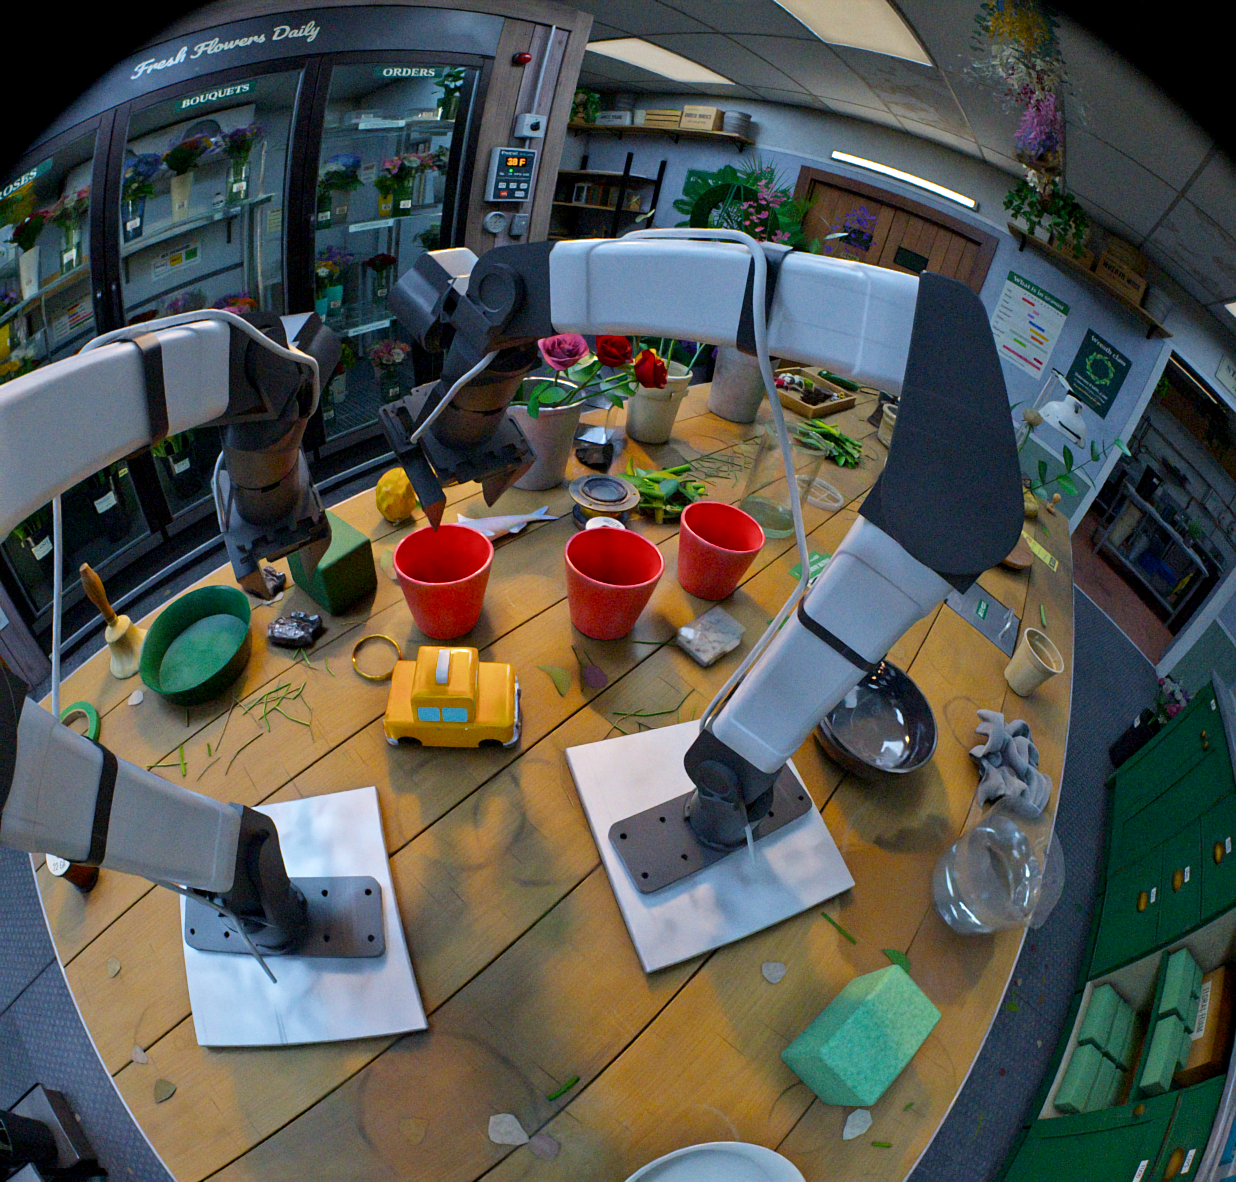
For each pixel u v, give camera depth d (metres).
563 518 0.767
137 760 0.414
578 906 0.442
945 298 0.128
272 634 0.535
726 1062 0.371
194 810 0.223
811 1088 0.352
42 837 0.100
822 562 0.814
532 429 0.702
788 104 2.115
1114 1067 0.855
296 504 0.354
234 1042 0.281
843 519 0.927
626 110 2.699
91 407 0.102
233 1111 0.247
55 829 0.110
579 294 0.219
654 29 1.138
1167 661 2.657
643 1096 0.344
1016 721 0.628
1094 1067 0.871
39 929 0.739
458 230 1.593
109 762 0.151
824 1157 0.313
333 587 0.555
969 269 2.379
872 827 0.536
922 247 2.504
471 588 0.536
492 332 0.250
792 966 0.432
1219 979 0.630
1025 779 0.601
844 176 2.392
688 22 0.990
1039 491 0.923
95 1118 0.475
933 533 0.192
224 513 0.337
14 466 0.070
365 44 0.543
